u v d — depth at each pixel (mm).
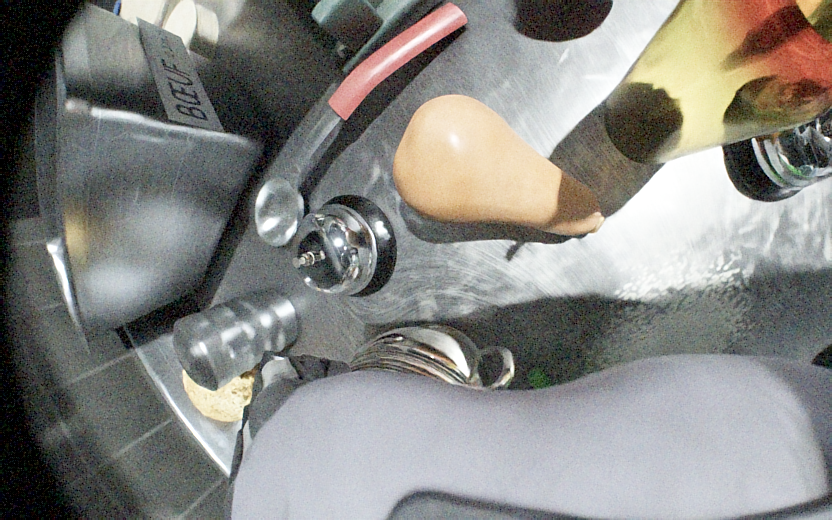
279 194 192
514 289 175
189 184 142
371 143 170
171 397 200
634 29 115
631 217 147
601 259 157
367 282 175
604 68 127
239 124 152
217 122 130
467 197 109
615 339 168
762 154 100
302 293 220
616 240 152
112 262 119
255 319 184
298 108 175
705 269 142
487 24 133
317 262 151
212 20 164
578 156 145
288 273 218
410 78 153
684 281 148
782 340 137
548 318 175
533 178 113
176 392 207
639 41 117
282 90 174
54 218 120
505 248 169
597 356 174
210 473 199
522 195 115
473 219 125
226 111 143
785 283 128
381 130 166
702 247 140
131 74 77
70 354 132
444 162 99
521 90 141
